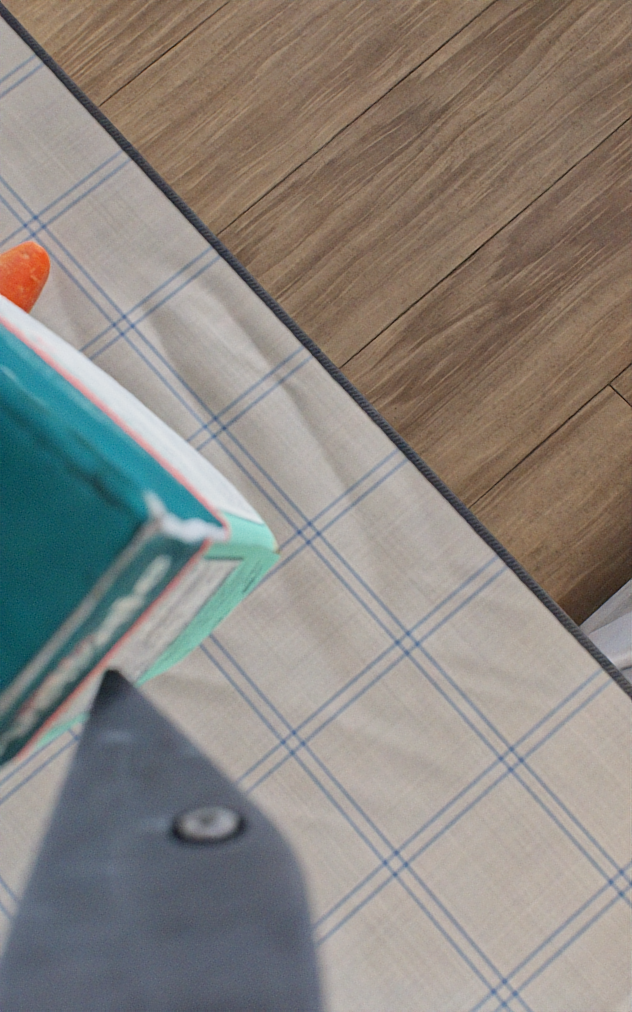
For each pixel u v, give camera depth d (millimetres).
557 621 396
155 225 428
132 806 96
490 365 1209
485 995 373
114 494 105
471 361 1210
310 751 389
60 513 104
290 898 78
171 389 415
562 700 391
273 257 1237
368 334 1218
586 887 379
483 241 1236
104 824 92
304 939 73
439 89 1273
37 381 140
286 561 402
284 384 415
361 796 386
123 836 90
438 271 1231
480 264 1231
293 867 83
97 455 105
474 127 1263
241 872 82
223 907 77
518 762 387
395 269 1232
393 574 400
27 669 105
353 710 391
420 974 374
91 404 158
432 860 381
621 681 391
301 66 1281
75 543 104
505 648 394
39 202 430
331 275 1232
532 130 1261
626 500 1178
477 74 1275
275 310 420
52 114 437
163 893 80
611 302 1220
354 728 390
